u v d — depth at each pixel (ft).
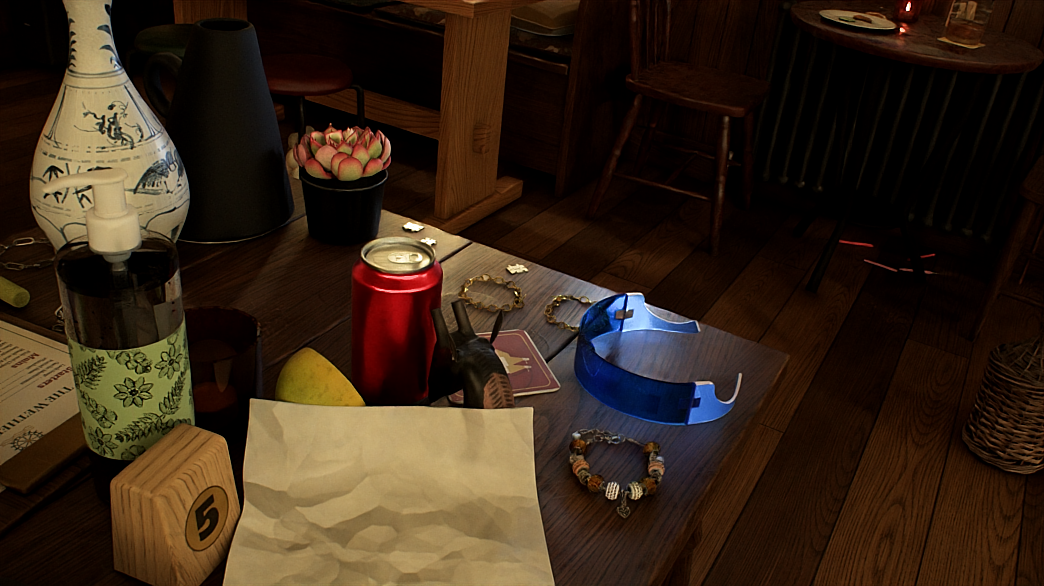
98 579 1.673
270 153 2.922
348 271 2.832
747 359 2.619
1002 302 8.653
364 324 2.097
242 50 2.741
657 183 8.922
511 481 2.011
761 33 9.707
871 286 8.654
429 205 9.228
